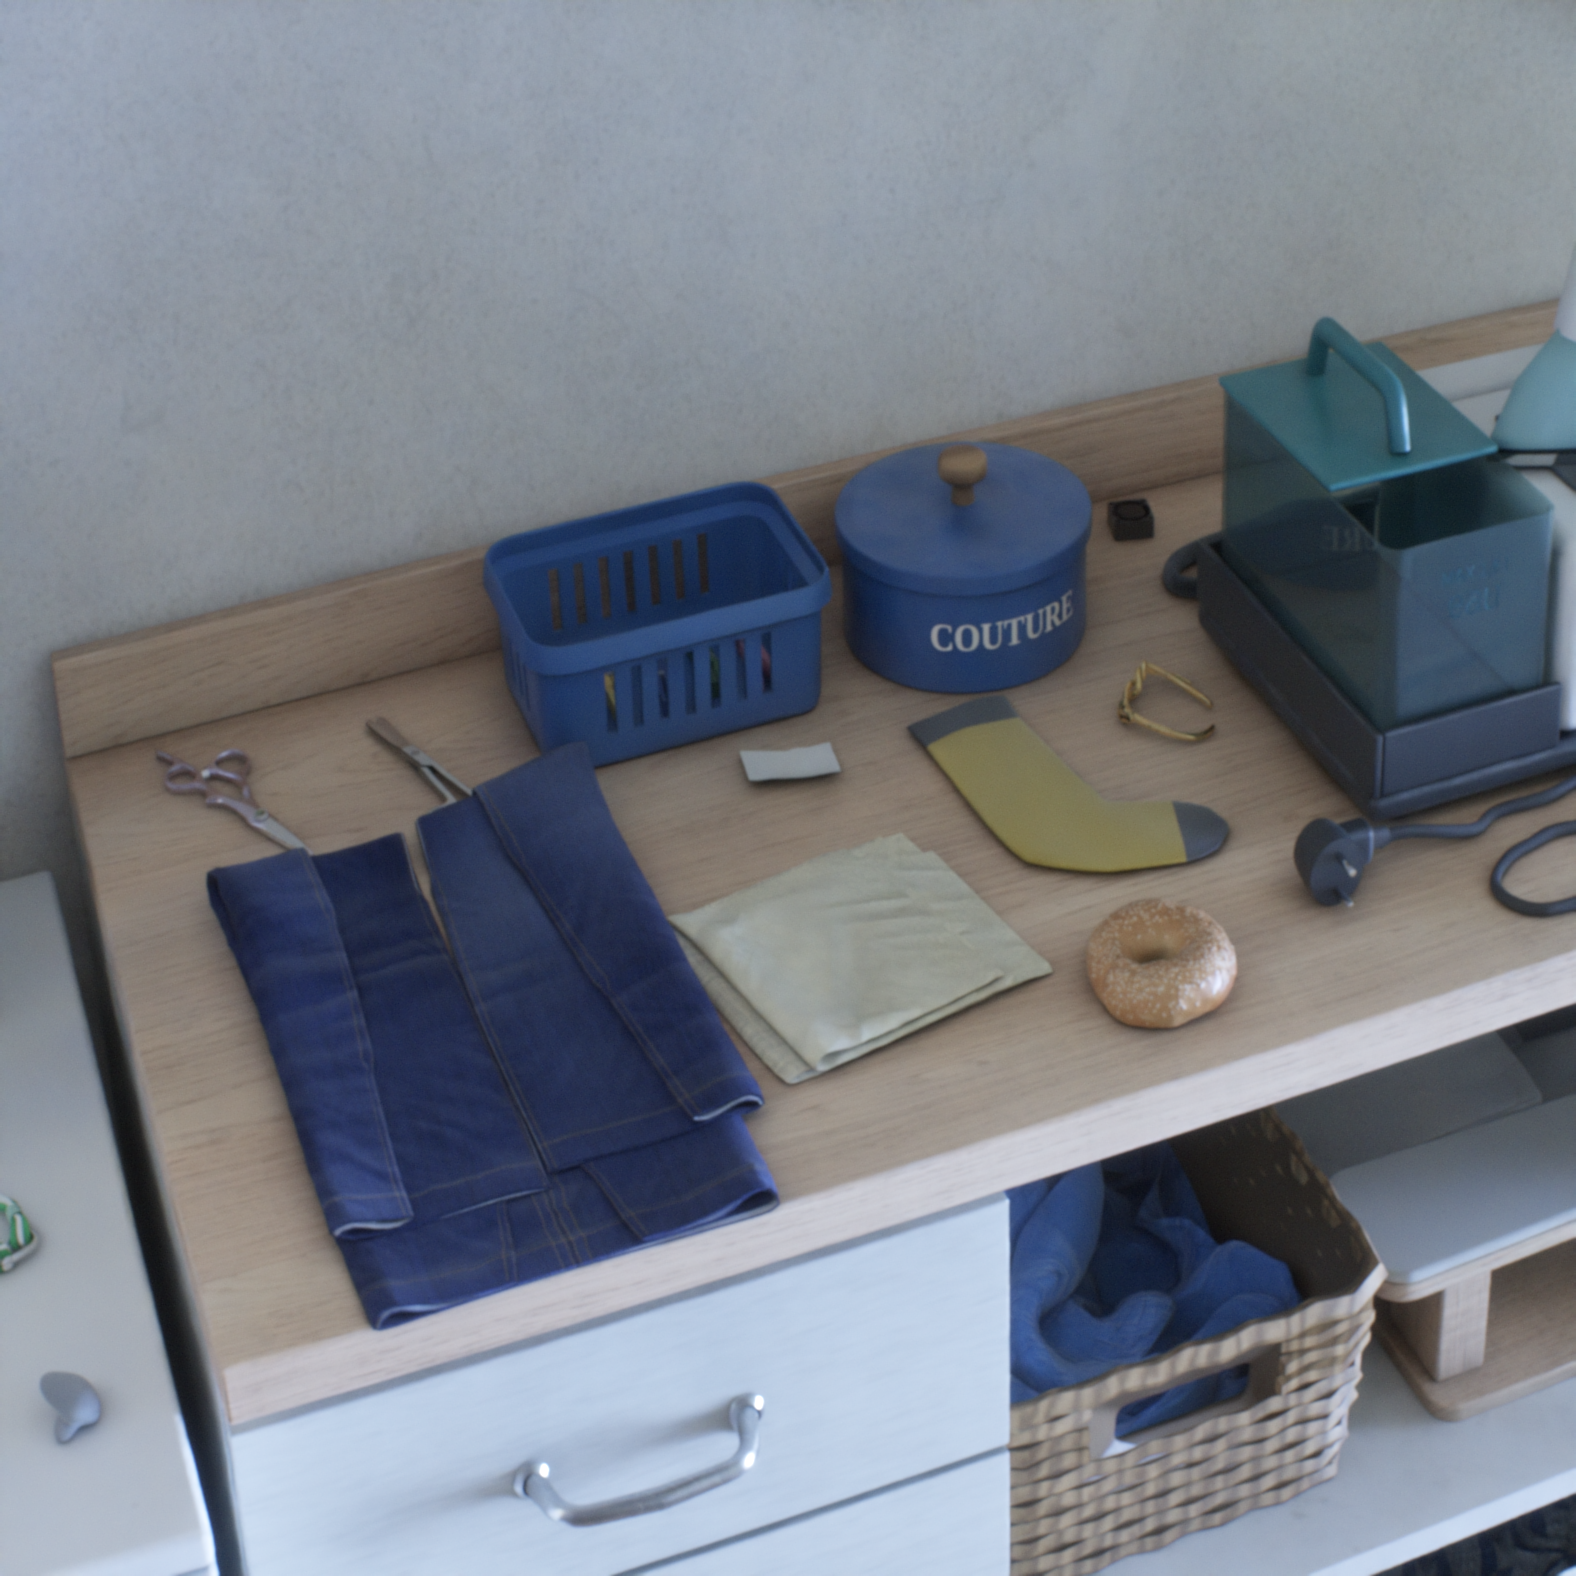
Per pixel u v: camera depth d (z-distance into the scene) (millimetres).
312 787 1999
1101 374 2255
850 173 2123
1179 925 1785
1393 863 1872
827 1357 1725
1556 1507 2561
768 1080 1732
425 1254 1616
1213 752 1982
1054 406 2251
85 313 1963
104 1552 1532
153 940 1868
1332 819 1914
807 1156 1677
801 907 1849
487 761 2014
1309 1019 1752
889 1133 1690
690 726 2009
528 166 2037
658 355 2123
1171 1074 1719
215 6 1919
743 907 1856
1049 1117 1694
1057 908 1852
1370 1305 1981
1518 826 1898
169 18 1911
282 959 1810
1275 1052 1732
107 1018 2054
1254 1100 1739
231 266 1988
